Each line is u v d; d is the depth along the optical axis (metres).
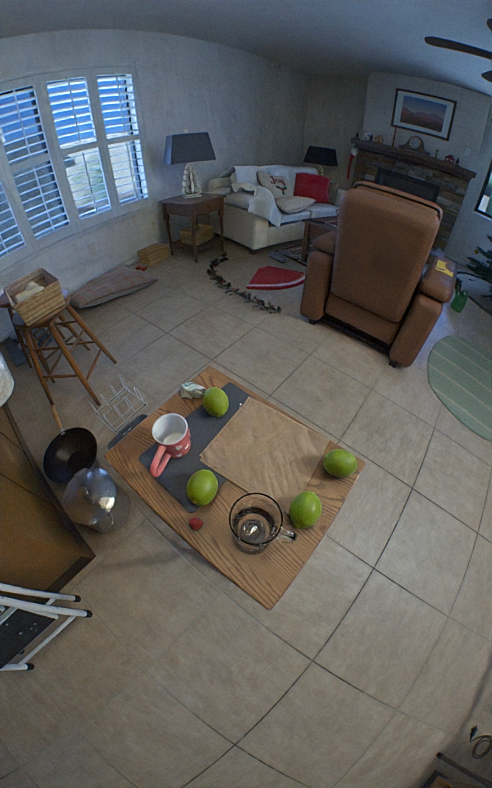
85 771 0.386
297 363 1.672
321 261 1.495
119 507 1.012
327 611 0.861
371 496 1.147
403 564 0.944
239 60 1.697
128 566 0.974
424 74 1.324
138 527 1.080
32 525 0.703
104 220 2.096
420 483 1.167
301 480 0.532
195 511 0.500
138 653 0.759
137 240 2.540
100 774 0.391
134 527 1.079
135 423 1.356
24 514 0.707
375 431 1.362
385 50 1.092
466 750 0.339
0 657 0.492
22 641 0.558
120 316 2.038
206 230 2.523
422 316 1.270
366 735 0.517
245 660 0.759
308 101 2.709
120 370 1.658
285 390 1.539
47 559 0.733
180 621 0.850
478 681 0.547
